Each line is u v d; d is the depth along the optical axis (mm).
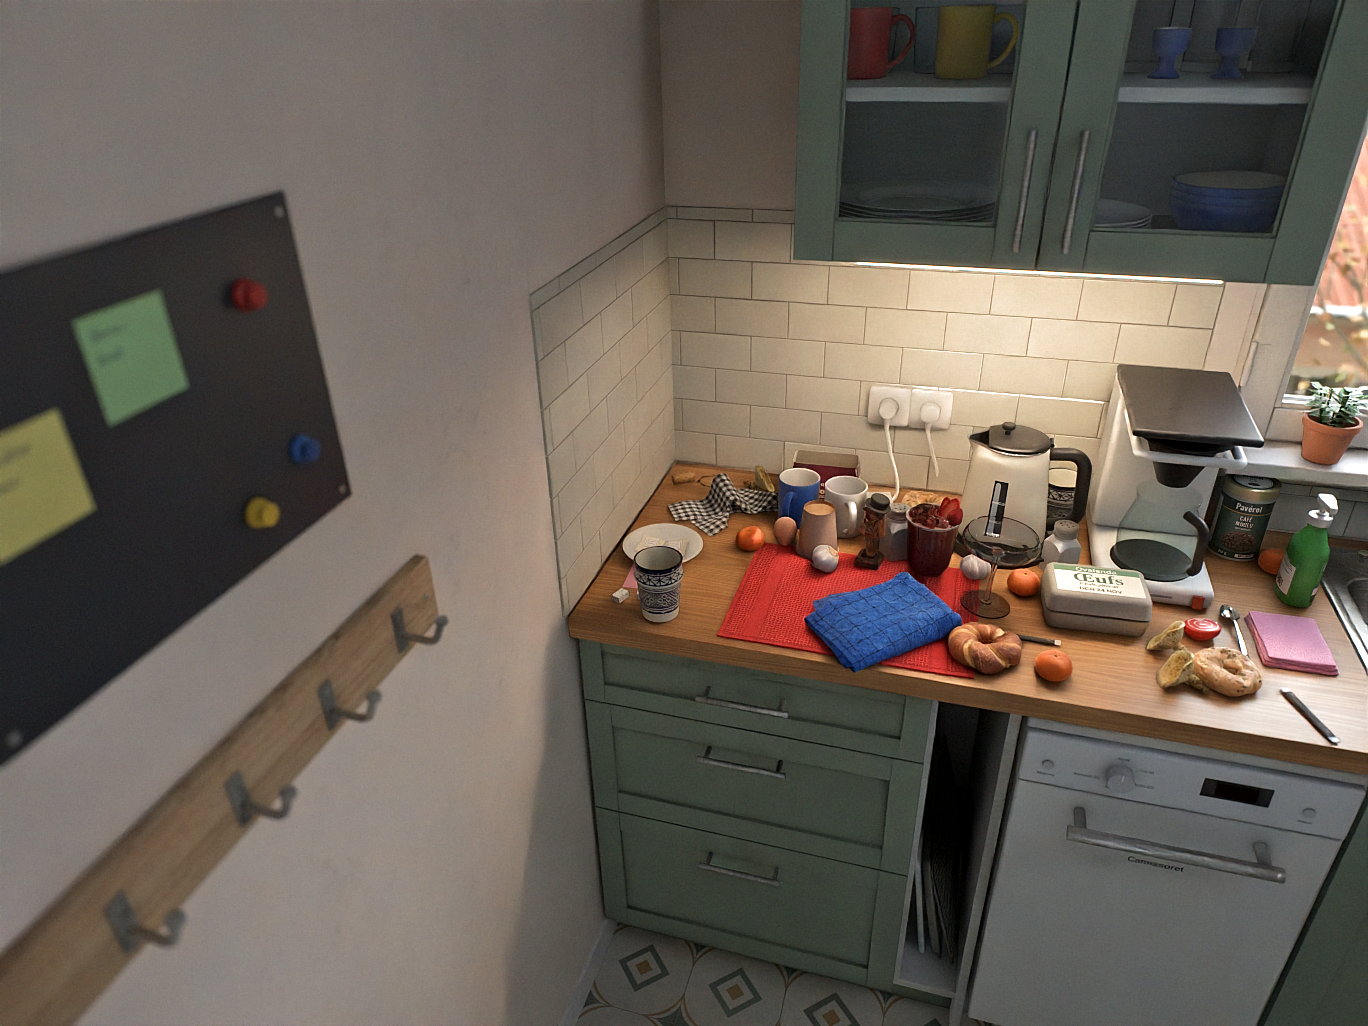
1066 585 1483
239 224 758
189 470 740
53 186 611
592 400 1551
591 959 1923
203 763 795
